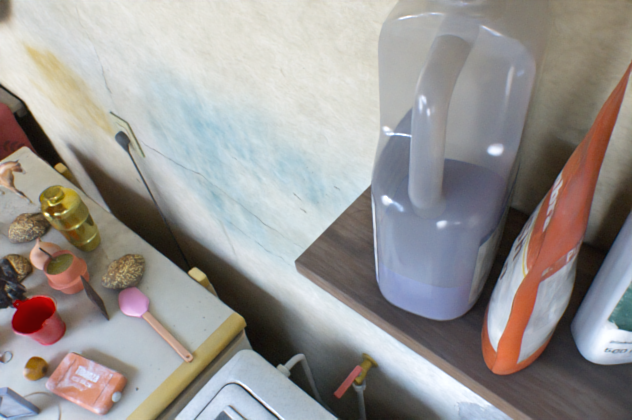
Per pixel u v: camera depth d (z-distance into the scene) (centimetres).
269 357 201.1
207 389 112.9
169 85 100.0
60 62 135.4
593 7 39.8
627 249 37.4
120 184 178.9
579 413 45.0
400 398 129.5
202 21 77.6
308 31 63.3
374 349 119.3
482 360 48.8
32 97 181.7
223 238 140.8
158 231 187.1
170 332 131.4
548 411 45.4
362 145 71.1
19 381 127.6
